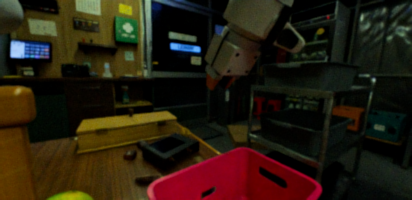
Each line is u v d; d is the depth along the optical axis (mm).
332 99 645
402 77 1981
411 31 1911
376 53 2170
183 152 394
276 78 889
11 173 71
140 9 2120
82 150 408
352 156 1874
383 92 2133
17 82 1262
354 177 1134
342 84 837
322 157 687
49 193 272
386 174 1536
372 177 1485
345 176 1156
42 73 1706
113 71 2074
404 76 1942
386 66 2092
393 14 2016
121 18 1940
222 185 245
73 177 314
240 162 270
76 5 1779
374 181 1428
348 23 2301
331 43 2073
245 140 2021
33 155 393
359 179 1452
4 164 70
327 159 770
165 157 341
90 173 328
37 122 1364
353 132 1140
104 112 1635
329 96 647
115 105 1773
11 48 1471
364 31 2241
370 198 1225
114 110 1684
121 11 2027
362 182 1411
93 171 335
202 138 2292
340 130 920
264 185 241
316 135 753
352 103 2402
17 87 69
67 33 1771
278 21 204
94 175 322
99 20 1915
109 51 2018
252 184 259
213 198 234
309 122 1190
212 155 412
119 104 1834
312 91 698
